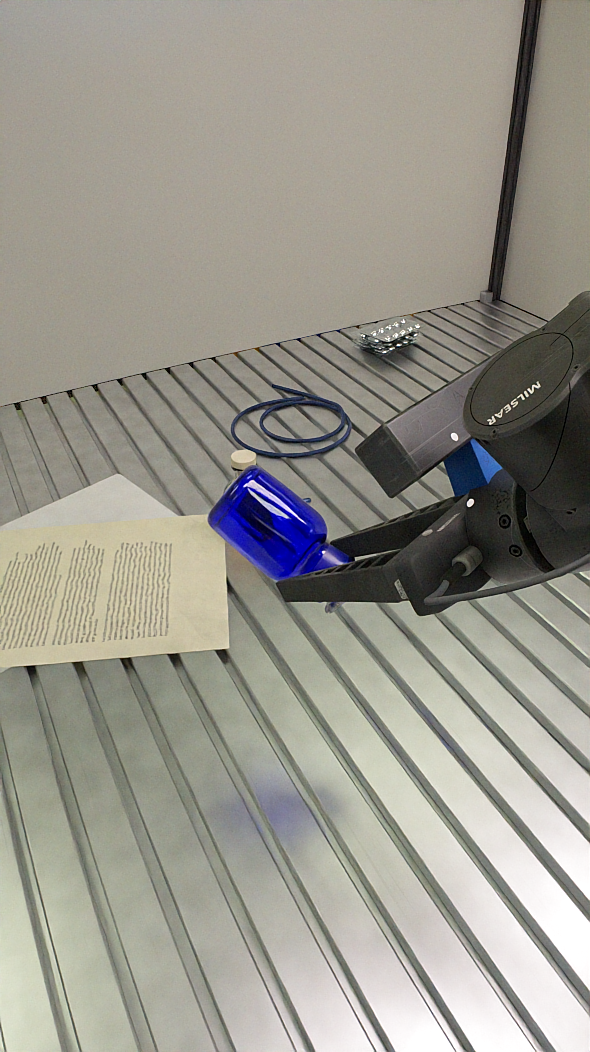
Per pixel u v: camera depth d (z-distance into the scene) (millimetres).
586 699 591
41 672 628
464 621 670
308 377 1111
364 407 1028
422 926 446
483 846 489
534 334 288
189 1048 392
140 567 742
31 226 940
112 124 918
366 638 657
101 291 1034
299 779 550
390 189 1165
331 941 441
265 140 1025
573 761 542
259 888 469
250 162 1033
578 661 625
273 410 1024
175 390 1084
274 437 954
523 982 416
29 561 754
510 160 1226
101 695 606
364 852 488
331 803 520
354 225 1171
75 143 910
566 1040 389
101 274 1021
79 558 756
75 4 823
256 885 471
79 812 518
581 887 462
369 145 1105
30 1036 396
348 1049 390
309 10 951
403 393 1073
